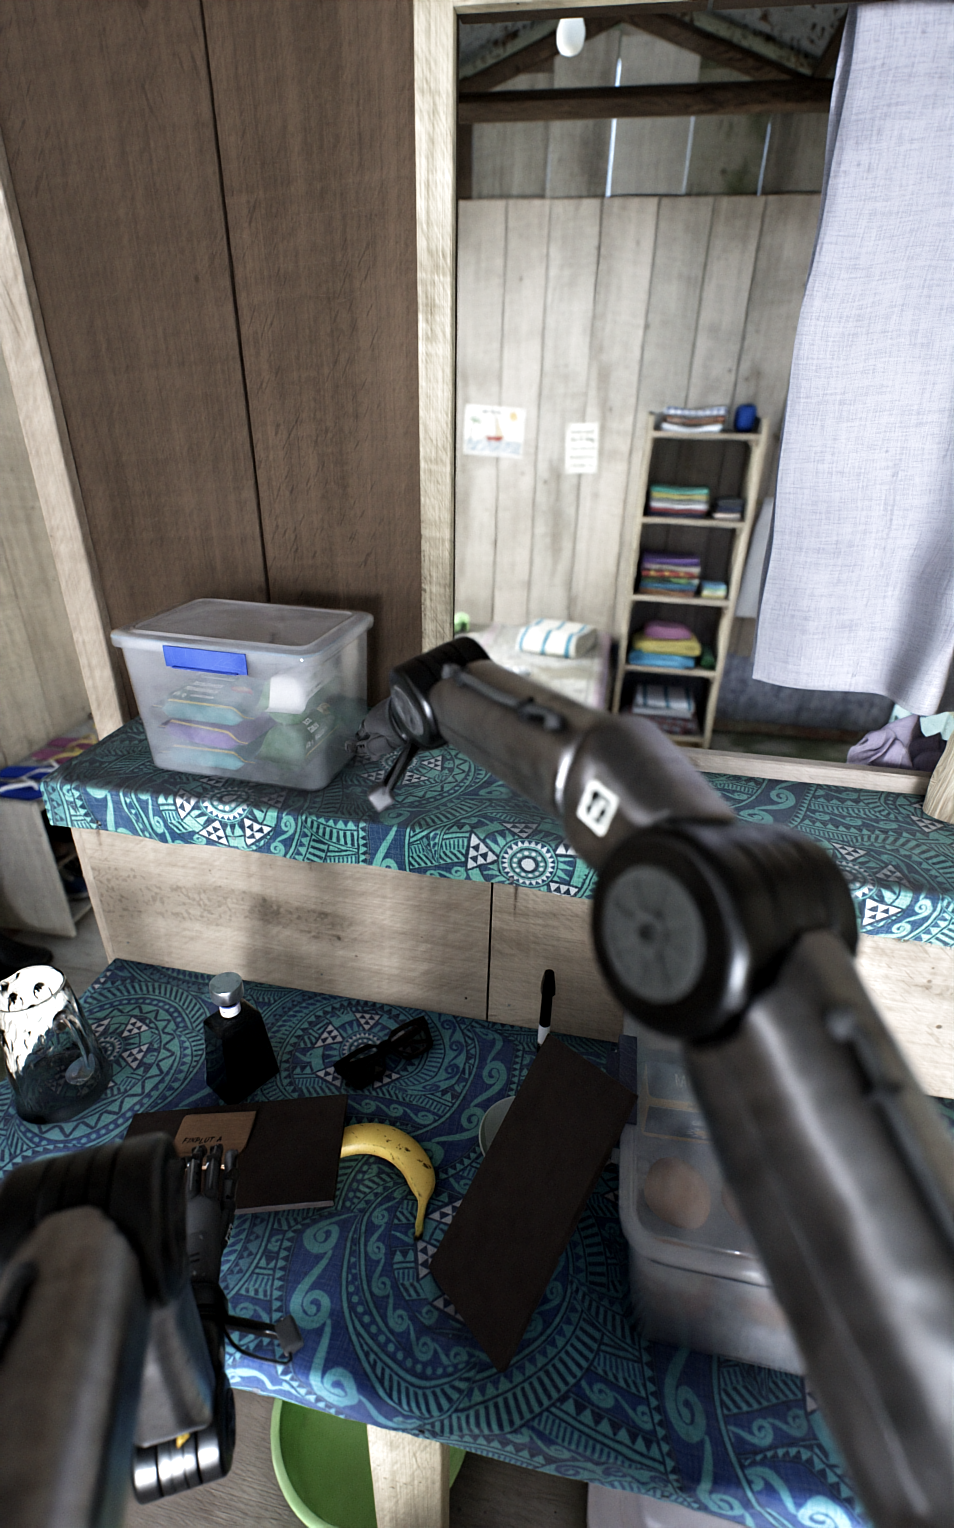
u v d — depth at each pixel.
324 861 0.960
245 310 1.006
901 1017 0.959
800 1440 0.672
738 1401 0.697
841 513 1.014
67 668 2.750
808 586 1.059
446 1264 0.774
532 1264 0.702
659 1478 0.659
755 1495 0.642
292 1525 1.171
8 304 1.038
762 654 1.143
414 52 0.827
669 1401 0.695
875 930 0.850
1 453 2.357
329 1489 1.205
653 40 2.923
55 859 2.417
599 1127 0.725
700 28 2.836
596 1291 0.779
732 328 3.295
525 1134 0.786
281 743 0.997
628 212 3.173
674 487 3.469
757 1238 0.286
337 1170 0.846
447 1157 0.910
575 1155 0.729
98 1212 0.396
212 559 1.185
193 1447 0.560
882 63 0.806
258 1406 1.306
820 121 2.937
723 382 3.398
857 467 0.987
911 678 0.996
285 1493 1.118
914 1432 0.234
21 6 0.897
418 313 0.946
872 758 1.055
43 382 1.080
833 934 0.317
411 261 0.941
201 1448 0.561
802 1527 0.650
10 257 1.009
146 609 1.252
